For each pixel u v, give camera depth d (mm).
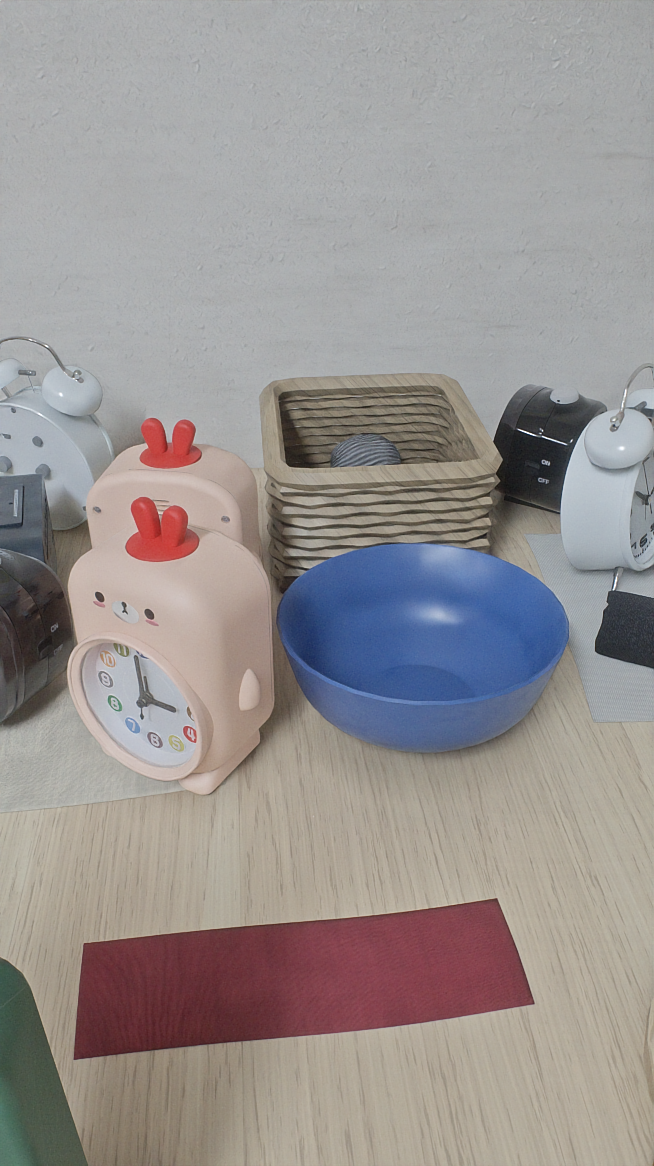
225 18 730
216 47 740
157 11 724
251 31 736
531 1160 372
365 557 638
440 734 519
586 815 528
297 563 710
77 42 730
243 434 905
